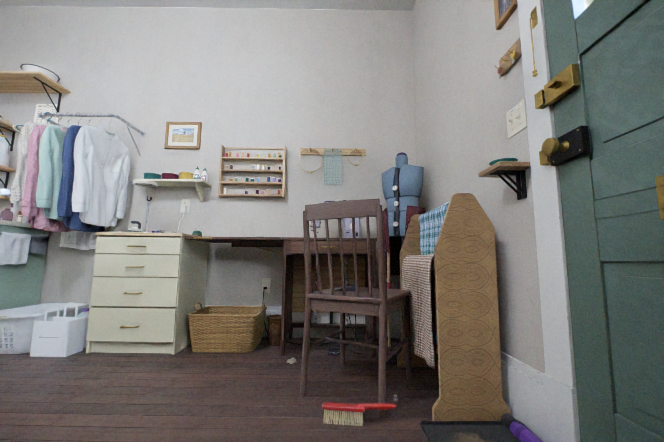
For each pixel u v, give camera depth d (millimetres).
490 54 1327
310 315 1355
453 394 1098
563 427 856
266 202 2398
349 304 1274
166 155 2439
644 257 649
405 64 2559
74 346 1805
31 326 1794
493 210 1292
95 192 1999
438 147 1961
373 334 1845
